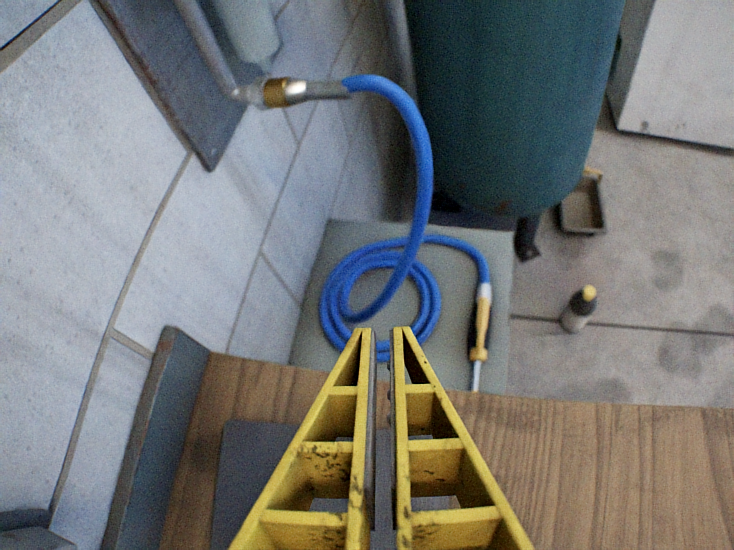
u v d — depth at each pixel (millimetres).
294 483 75
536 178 1024
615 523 306
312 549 68
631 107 1439
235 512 366
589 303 1114
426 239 774
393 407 86
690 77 1224
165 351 389
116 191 327
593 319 1272
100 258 318
